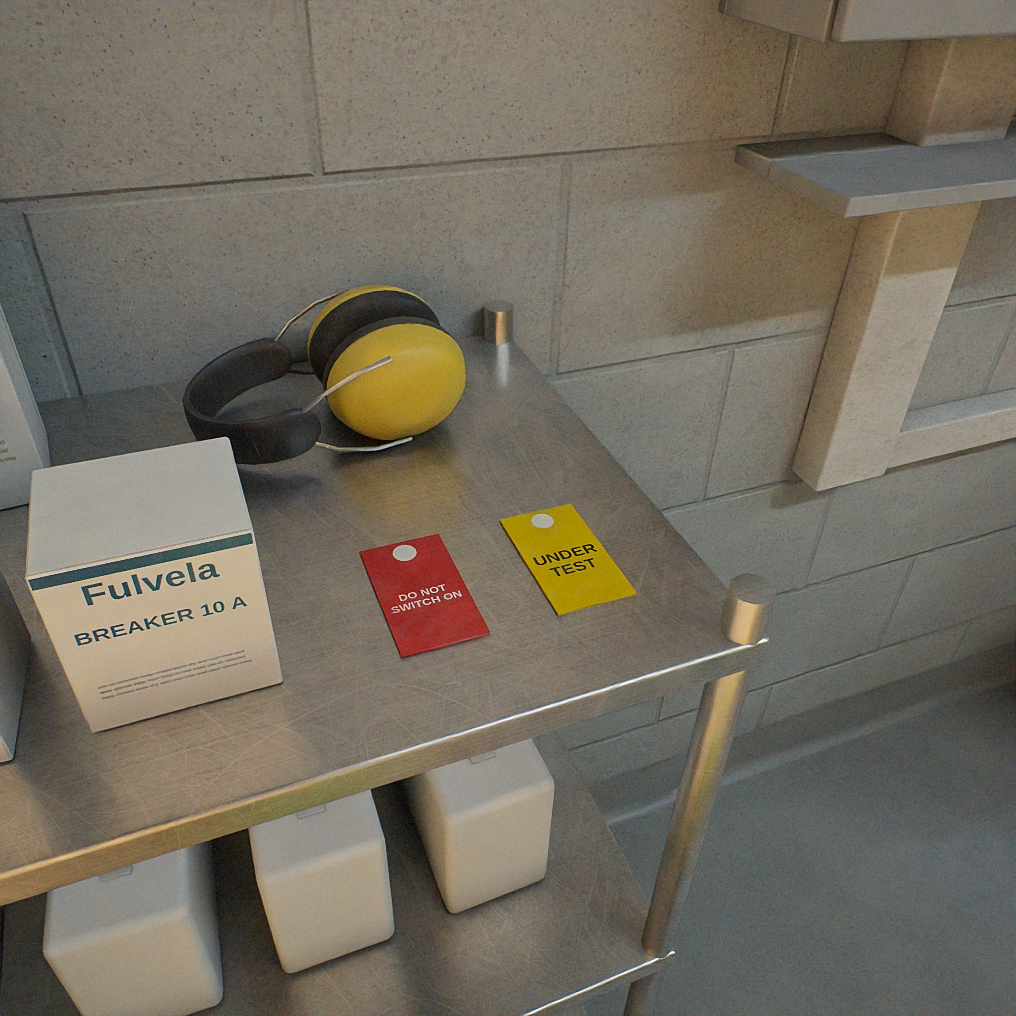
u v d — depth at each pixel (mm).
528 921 709
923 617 1369
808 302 884
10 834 367
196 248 626
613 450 901
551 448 614
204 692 420
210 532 373
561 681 444
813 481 992
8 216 569
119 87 551
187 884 585
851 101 764
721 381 902
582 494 572
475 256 713
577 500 566
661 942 673
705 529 1034
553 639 467
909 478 1133
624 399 866
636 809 1357
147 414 632
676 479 963
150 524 376
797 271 854
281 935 629
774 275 846
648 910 720
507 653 458
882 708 1500
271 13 559
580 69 656
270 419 555
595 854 758
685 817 573
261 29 562
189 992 622
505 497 566
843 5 556
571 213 724
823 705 1414
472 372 698
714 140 735
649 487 954
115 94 552
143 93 558
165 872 586
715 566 1084
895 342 895
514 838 673
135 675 398
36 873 359
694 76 694
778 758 1442
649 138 711
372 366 557
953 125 760
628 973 680
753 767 1427
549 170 694
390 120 625
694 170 744
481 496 566
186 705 421
